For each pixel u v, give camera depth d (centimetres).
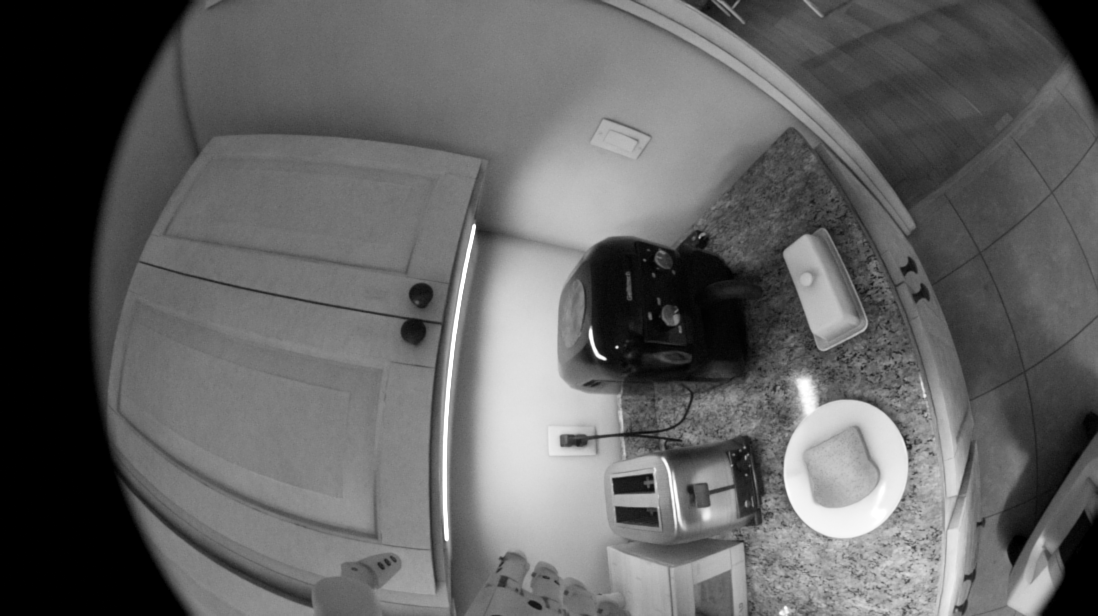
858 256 39.4
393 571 8.7
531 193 75.4
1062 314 26.5
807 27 128.6
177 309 14.8
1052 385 27.8
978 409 56.5
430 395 33.2
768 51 162.6
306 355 27.5
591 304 49.9
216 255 21.6
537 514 59.4
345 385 28.6
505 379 70.5
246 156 28.2
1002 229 51.6
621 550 54.4
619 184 75.3
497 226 84.4
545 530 58.3
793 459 42.8
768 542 42.9
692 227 79.6
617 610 12.2
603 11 38.3
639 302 48.0
